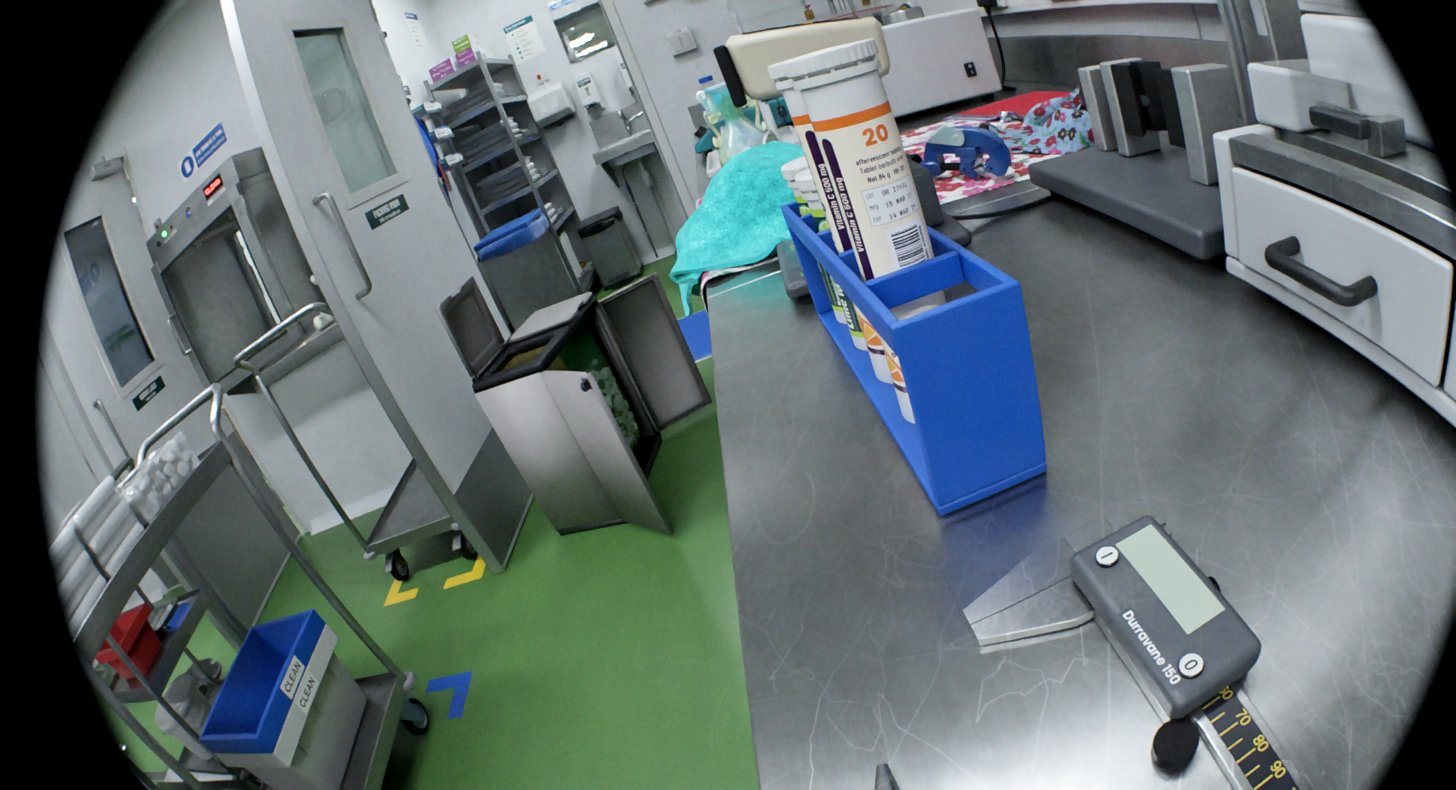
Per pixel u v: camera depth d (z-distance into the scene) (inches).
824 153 8.87
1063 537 7.86
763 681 7.68
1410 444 5.80
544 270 130.11
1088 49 31.21
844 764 6.30
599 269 163.94
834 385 13.20
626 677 54.83
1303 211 7.53
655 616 60.62
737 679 51.06
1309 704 4.28
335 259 57.32
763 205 23.10
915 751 6.15
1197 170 13.27
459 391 76.69
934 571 8.26
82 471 93.59
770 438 12.36
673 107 82.67
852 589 8.52
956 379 8.08
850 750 6.44
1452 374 4.88
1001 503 8.83
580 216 169.05
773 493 10.90
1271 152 7.88
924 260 9.36
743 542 10.10
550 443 70.22
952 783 5.65
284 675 40.23
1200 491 7.41
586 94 150.68
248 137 73.11
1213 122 12.31
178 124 67.92
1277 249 7.98
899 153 8.67
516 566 75.13
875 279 9.10
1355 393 7.18
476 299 70.48
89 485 95.67
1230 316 10.23
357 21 64.28
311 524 106.76
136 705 71.33
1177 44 23.05
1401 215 5.22
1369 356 6.95
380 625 73.04
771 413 13.12
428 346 72.19
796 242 15.02
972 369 8.05
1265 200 8.48
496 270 128.72
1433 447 5.45
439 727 54.82
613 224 158.83
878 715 6.71
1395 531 5.05
